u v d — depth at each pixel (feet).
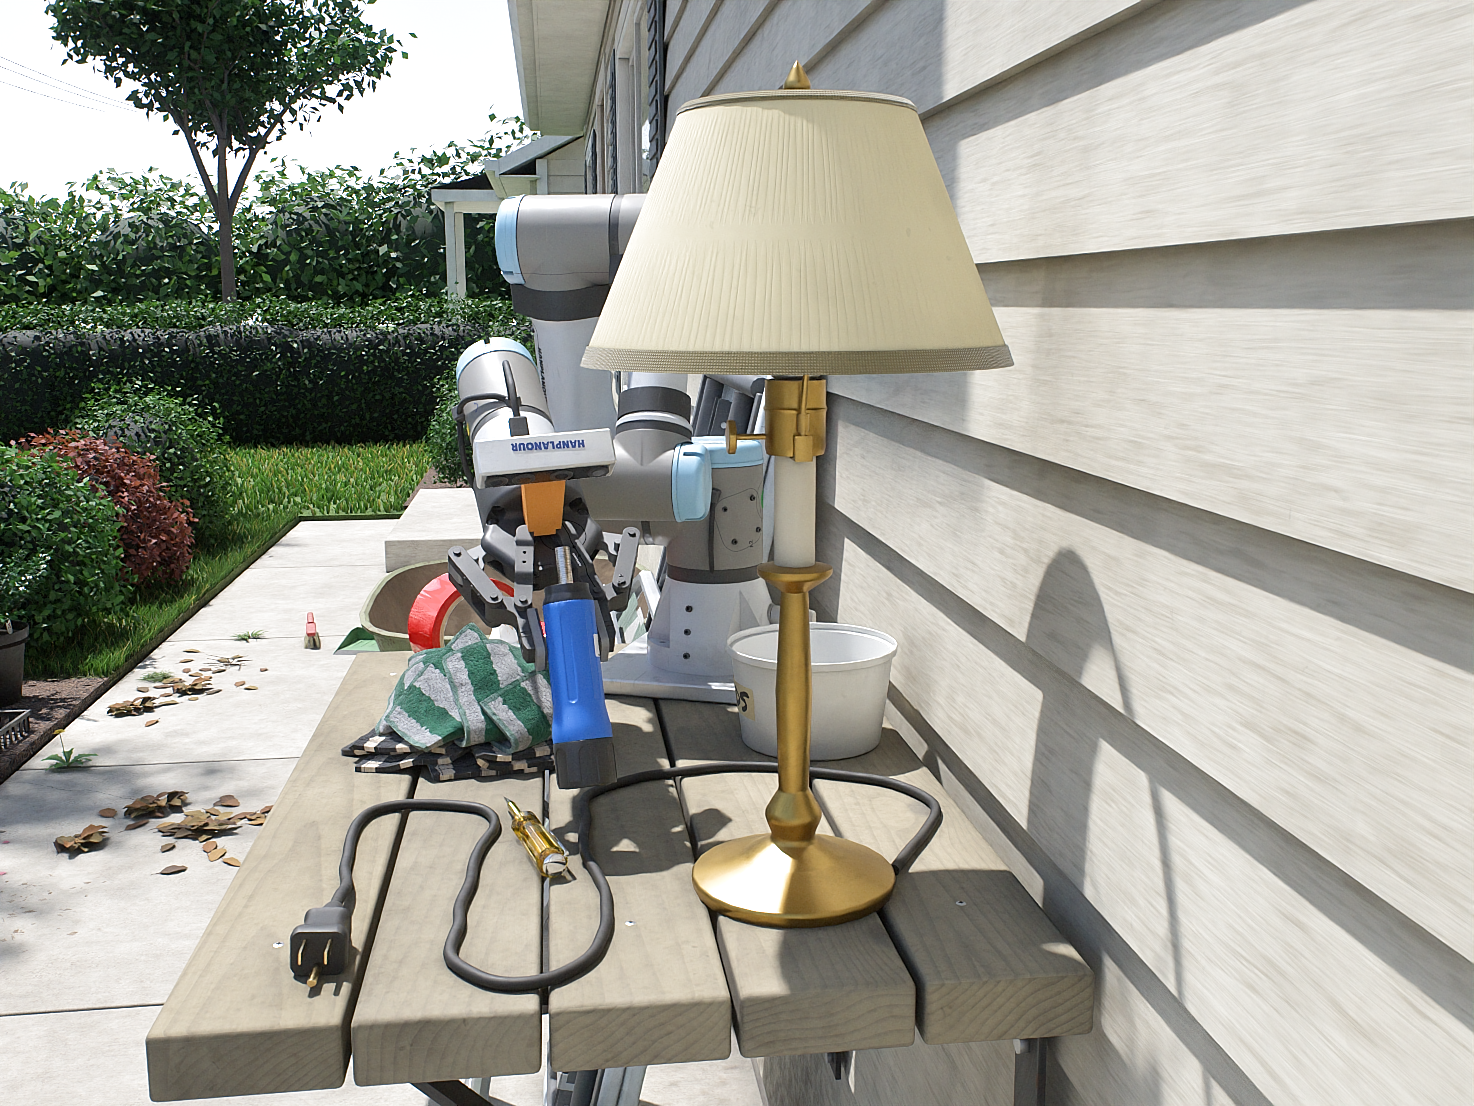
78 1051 7.410
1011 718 2.893
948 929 2.515
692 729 3.696
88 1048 7.439
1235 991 1.939
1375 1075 1.621
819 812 2.668
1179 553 2.119
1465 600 1.469
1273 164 1.782
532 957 2.414
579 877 2.748
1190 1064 2.125
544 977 2.301
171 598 18.247
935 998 2.324
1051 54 2.606
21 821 10.700
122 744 12.551
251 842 10.253
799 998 2.292
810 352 2.160
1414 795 1.529
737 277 2.209
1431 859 1.493
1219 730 1.960
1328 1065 1.713
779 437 2.519
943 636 3.404
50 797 11.215
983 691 3.080
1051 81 2.617
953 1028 2.337
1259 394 1.846
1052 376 2.599
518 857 2.849
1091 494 2.470
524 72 25.240
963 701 3.214
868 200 2.240
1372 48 1.584
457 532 21.069
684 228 2.283
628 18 14.721
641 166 14.671
